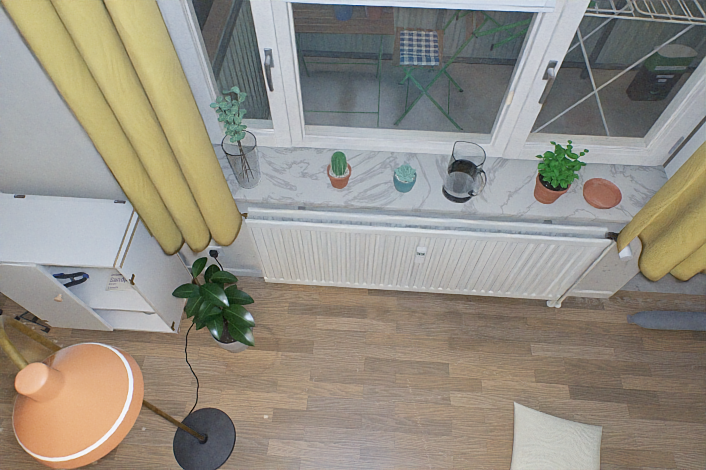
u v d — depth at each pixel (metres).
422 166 1.799
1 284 1.832
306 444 2.039
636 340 2.285
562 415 2.101
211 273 1.966
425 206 1.699
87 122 1.153
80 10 0.918
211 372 2.205
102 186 1.895
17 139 1.685
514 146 1.740
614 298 2.403
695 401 2.133
